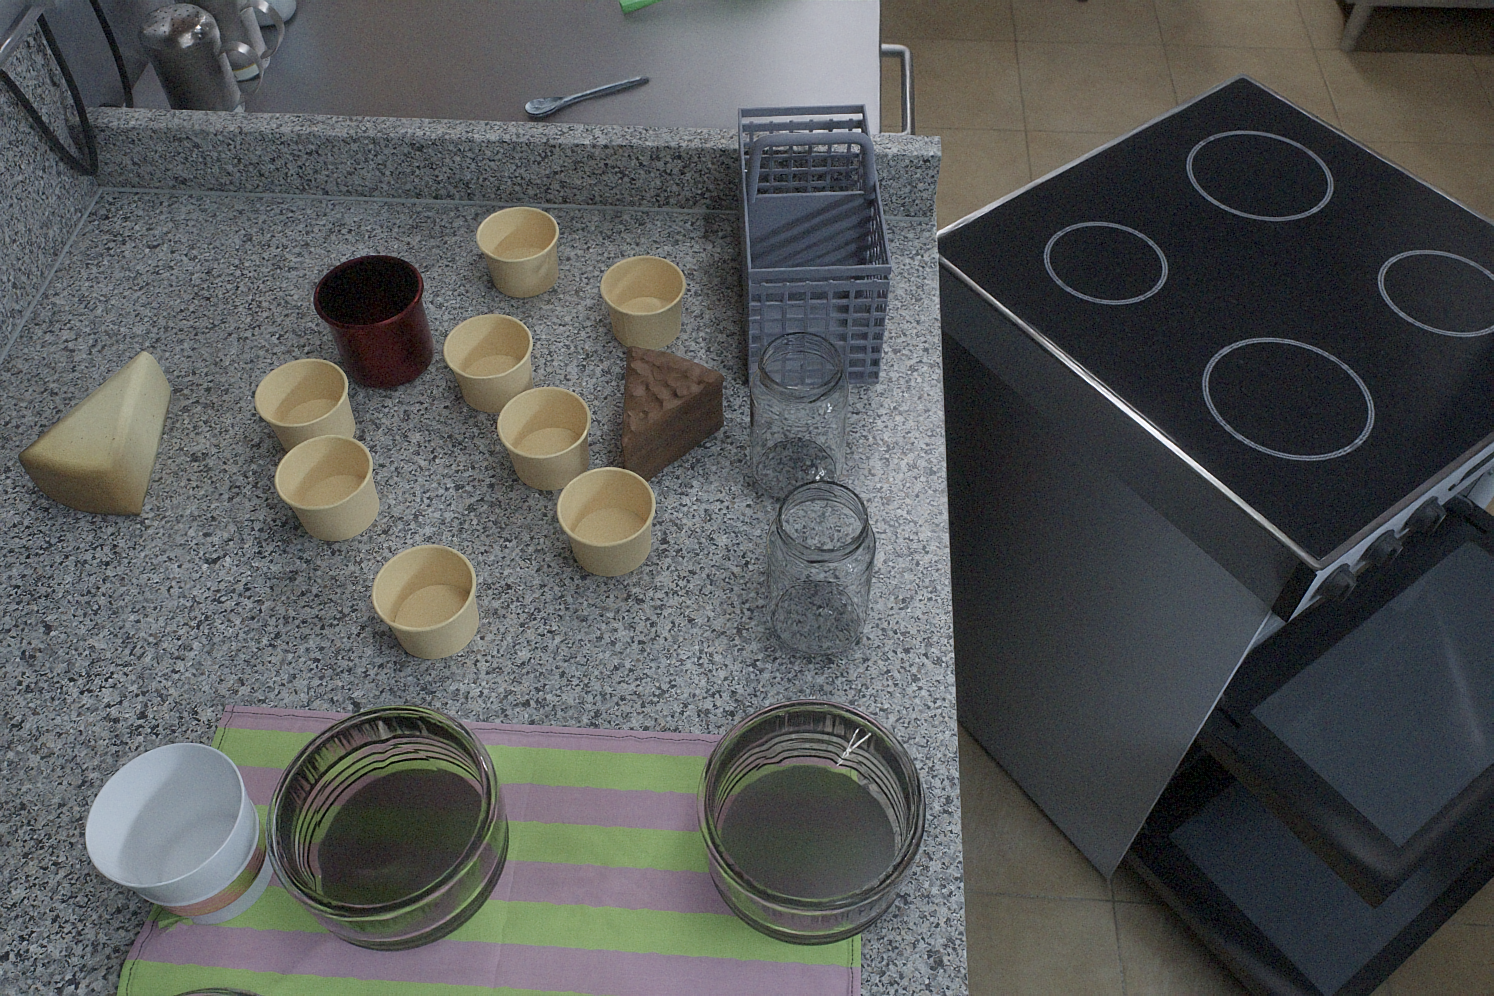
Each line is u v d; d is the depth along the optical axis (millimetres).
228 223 1208
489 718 882
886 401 1060
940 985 769
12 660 915
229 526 987
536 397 1009
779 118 1301
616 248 1181
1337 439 1151
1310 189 1366
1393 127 2673
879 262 1021
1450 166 2592
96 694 897
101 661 914
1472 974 1608
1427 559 1460
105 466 954
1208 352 1219
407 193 1218
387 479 1014
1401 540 1515
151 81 1350
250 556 969
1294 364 1208
